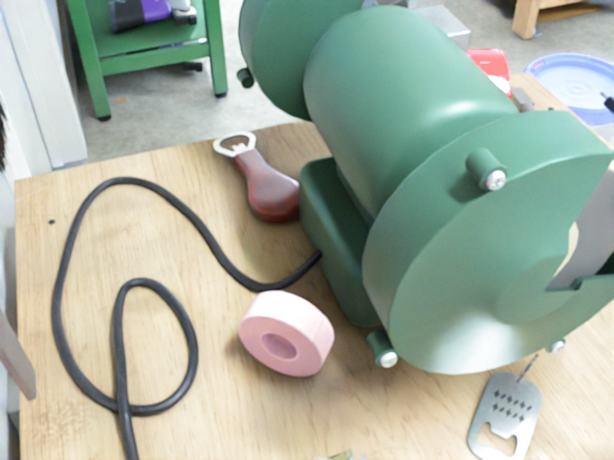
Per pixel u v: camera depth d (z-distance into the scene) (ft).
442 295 1.252
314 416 1.663
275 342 1.740
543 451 1.583
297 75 2.028
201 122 7.582
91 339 1.849
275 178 2.252
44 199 2.280
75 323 1.891
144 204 2.250
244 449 1.604
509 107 1.472
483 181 1.099
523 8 8.593
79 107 7.651
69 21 9.433
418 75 1.492
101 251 2.095
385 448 1.598
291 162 2.396
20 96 5.786
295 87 2.053
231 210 2.219
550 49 8.583
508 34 8.889
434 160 1.216
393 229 1.233
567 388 1.705
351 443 1.609
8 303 2.153
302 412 1.672
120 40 7.553
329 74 1.672
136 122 7.610
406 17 1.690
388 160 1.444
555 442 1.599
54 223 2.192
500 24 9.093
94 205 2.252
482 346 1.418
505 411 1.648
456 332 1.347
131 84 8.196
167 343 1.834
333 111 1.634
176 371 1.768
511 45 8.678
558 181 1.151
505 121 1.211
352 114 1.556
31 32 6.110
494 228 1.173
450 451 1.588
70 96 6.657
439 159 1.210
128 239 2.131
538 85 2.724
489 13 9.330
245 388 1.725
